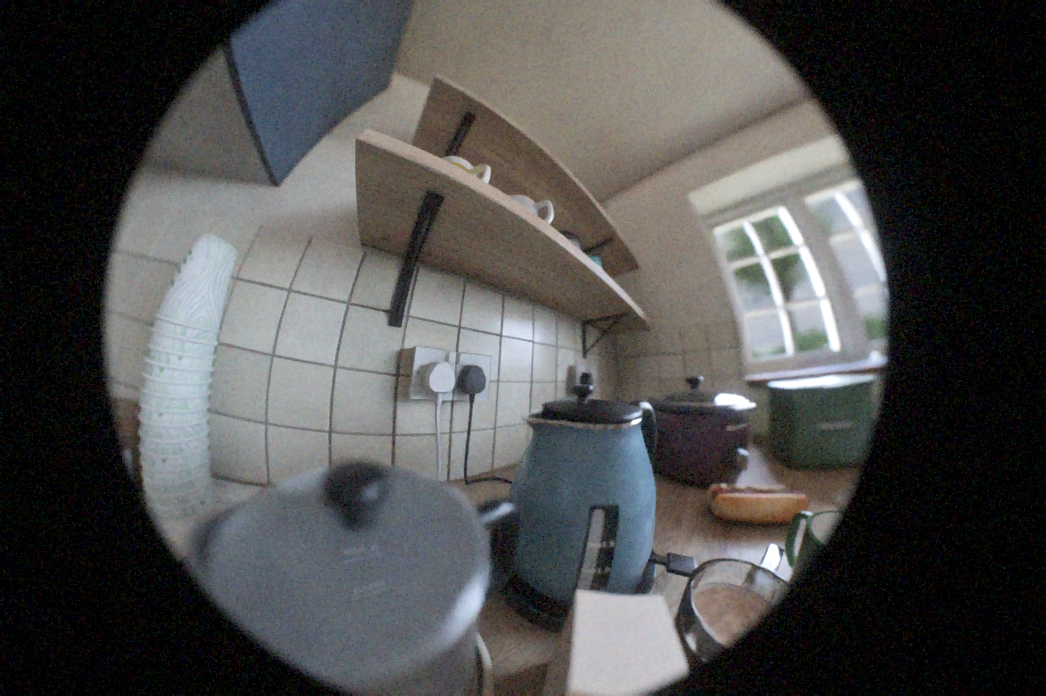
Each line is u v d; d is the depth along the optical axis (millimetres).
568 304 482
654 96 322
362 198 171
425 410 290
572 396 536
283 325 180
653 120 416
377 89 268
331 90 145
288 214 190
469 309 375
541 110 517
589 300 441
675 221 586
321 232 228
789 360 260
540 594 71
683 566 53
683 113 326
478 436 338
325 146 222
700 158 433
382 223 219
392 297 289
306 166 202
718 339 423
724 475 148
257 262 156
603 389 674
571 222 534
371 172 139
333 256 235
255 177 134
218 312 92
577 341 594
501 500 84
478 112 244
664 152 533
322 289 222
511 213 205
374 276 274
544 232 234
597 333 698
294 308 193
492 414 365
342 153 246
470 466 315
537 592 73
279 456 142
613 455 112
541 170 371
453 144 311
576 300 450
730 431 167
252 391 138
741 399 186
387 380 264
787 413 123
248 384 136
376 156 123
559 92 428
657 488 215
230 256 98
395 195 174
